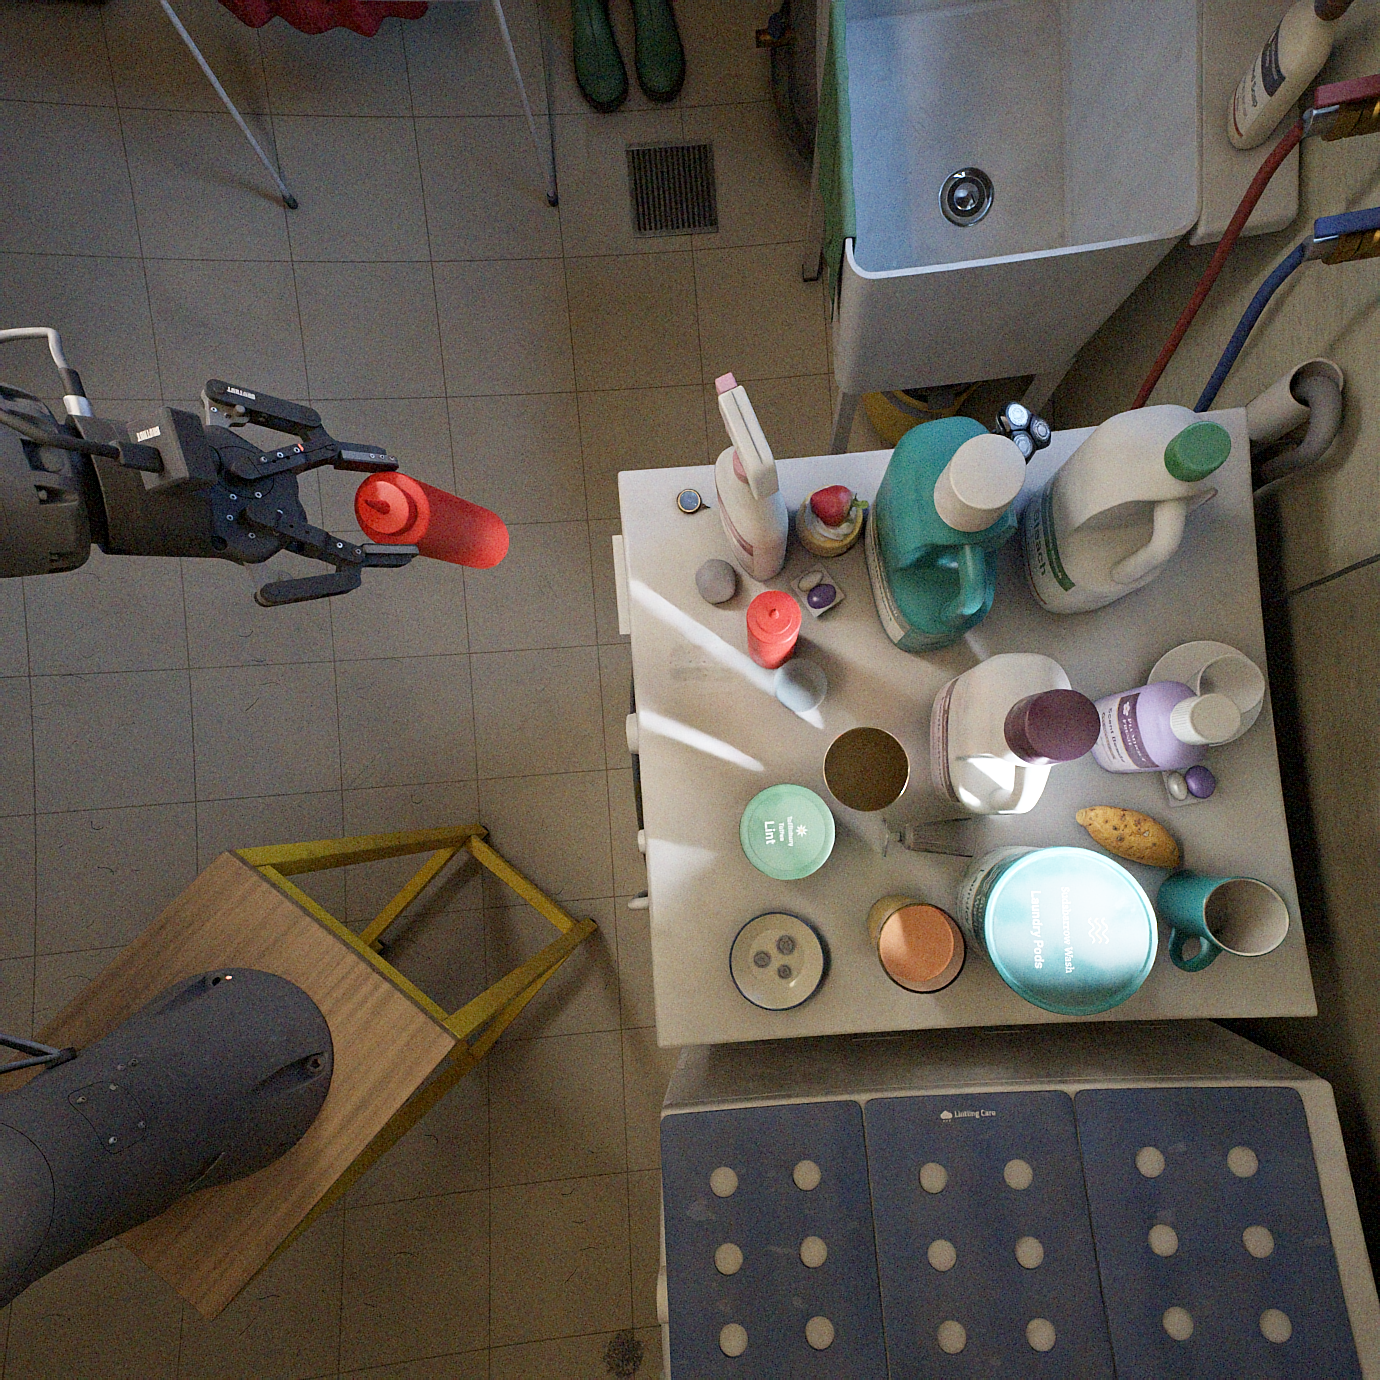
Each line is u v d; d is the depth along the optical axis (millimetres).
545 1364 1883
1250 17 1121
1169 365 1437
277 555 1987
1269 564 1202
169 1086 849
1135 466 748
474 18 2052
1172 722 787
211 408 551
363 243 2026
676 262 2022
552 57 2047
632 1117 1909
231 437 552
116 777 1959
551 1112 1911
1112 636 969
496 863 1809
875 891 954
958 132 1440
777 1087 982
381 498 610
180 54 2047
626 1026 1920
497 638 1974
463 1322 1889
